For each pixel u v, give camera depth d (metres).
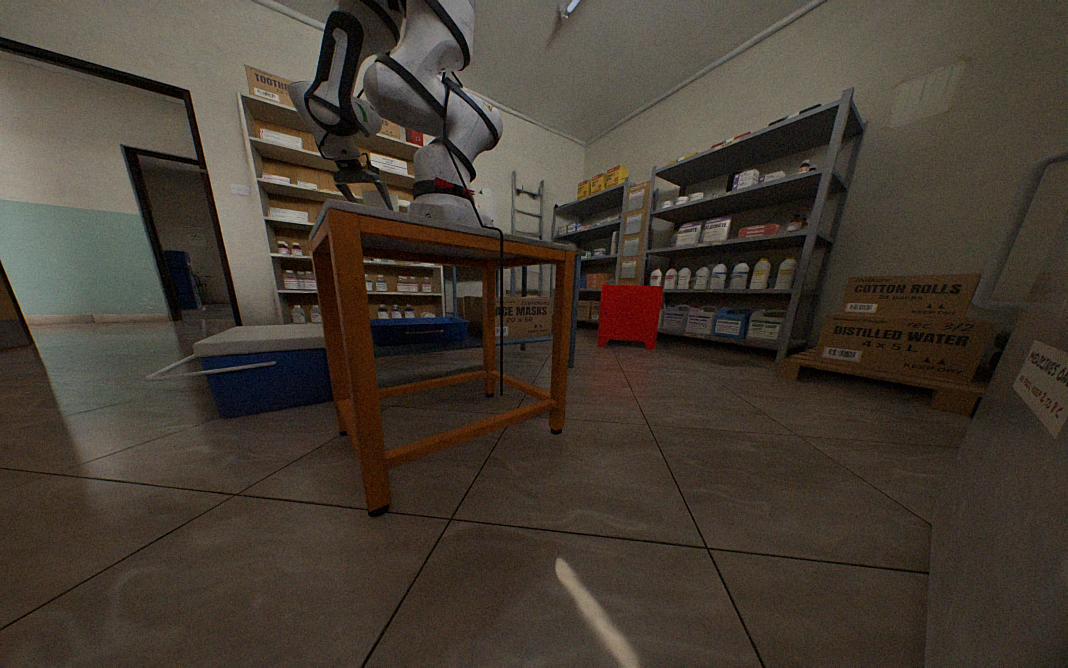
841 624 0.326
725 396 1.071
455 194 0.549
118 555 0.385
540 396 0.766
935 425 0.867
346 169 0.770
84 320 2.460
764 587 0.366
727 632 0.316
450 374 1.255
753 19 1.810
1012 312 1.292
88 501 0.477
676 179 2.279
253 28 1.776
